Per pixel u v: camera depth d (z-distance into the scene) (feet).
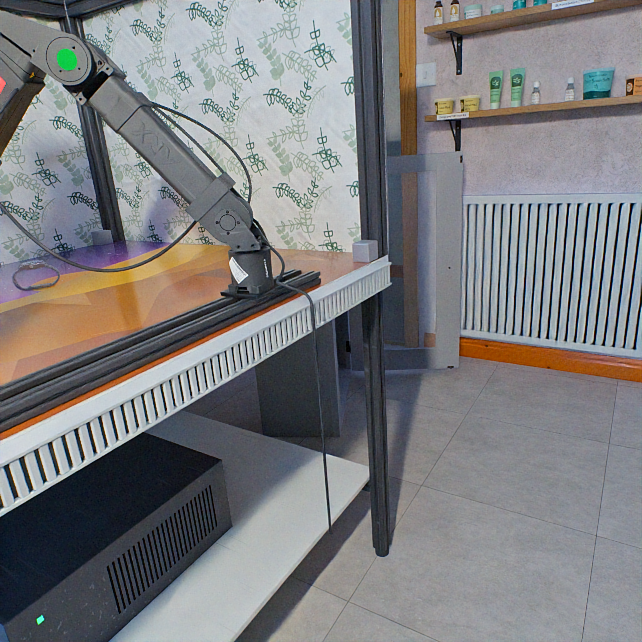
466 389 6.760
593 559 3.976
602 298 6.296
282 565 3.165
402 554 4.163
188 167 2.221
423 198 7.363
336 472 4.018
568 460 5.172
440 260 6.746
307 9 3.180
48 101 4.230
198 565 3.214
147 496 3.034
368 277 3.024
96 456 1.601
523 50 6.151
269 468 4.132
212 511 3.325
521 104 6.344
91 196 4.651
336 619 3.640
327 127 3.360
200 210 2.261
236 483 3.977
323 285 2.792
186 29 3.717
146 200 4.526
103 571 2.664
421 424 6.020
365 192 3.222
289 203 3.713
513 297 6.858
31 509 2.997
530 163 6.502
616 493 4.662
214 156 3.951
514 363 7.384
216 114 3.813
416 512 4.616
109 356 1.823
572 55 5.917
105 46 4.204
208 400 6.997
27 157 4.145
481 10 5.971
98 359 1.873
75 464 1.547
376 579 3.945
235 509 3.690
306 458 4.227
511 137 6.519
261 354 2.250
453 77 6.647
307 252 3.668
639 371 6.563
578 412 6.020
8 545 2.725
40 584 2.456
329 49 3.185
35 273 3.661
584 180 6.254
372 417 3.764
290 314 2.383
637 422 5.731
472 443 5.577
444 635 3.463
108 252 4.272
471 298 7.159
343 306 2.798
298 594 3.866
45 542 2.727
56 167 4.352
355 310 7.066
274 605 3.789
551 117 6.222
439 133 6.961
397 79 11.024
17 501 1.410
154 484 3.140
